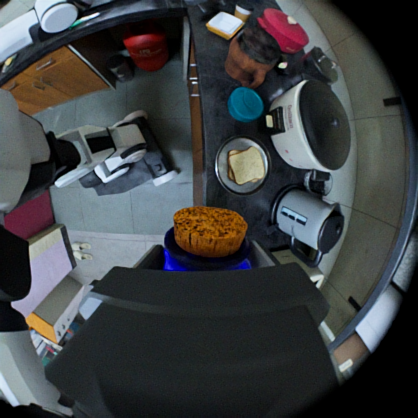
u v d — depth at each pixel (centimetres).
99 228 147.6
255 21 27.1
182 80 109.2
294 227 33.5
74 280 170.5
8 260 13.5
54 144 36.4
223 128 41.1
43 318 98.5
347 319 14.4
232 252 10.3
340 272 26.6
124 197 137.5
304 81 20.6
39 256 108.0
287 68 31.9
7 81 46.2
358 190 23.0
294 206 34.6
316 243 24.9
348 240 26.2
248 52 21.6
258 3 21.8
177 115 117.4
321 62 17.0
